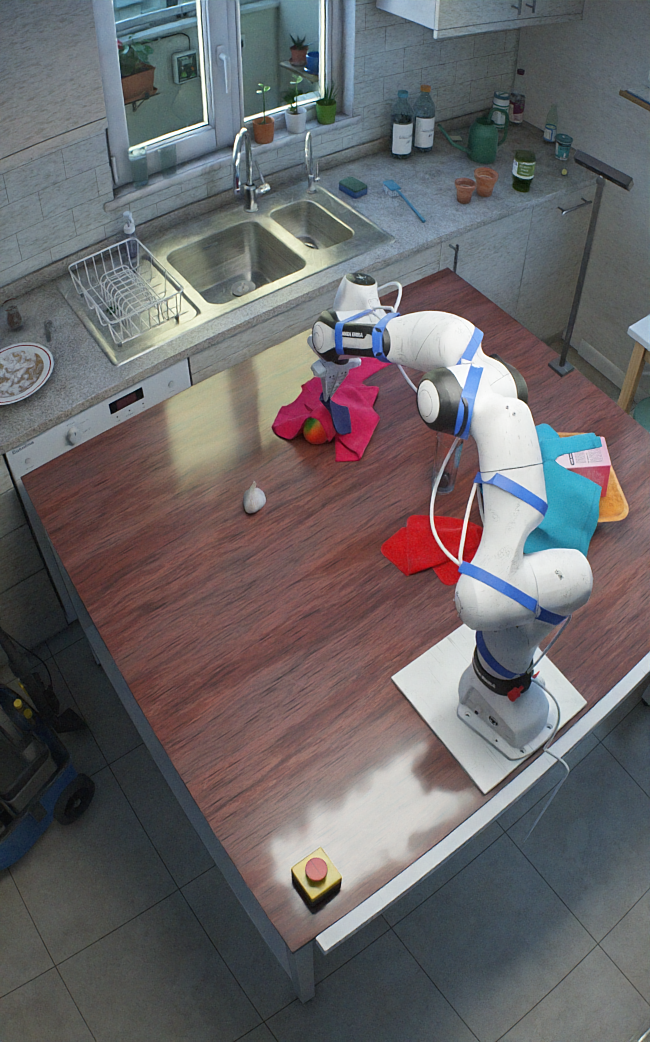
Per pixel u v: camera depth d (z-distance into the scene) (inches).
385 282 99.95
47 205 87.42
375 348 58.83
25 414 78.55
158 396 87.38
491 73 118.15
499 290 116.96
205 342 85.70
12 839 77.78
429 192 106.51
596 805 88.80
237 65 94.33
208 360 89.25
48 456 82.09
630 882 82.37
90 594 68.14
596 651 64.50
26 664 79.27
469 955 78.32
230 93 95.76
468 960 77.96
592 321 134.55
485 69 116.79
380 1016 74.31
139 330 86.94
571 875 83.52
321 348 64.29
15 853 79.48
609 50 102.78
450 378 51.58
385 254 95.96
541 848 85.84
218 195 102.13
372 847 54.66
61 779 82.15
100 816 88.31
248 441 79.50
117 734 95.10
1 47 60.32
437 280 97.11
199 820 79.85
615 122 109.23
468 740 59.43
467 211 103.38
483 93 120.13
